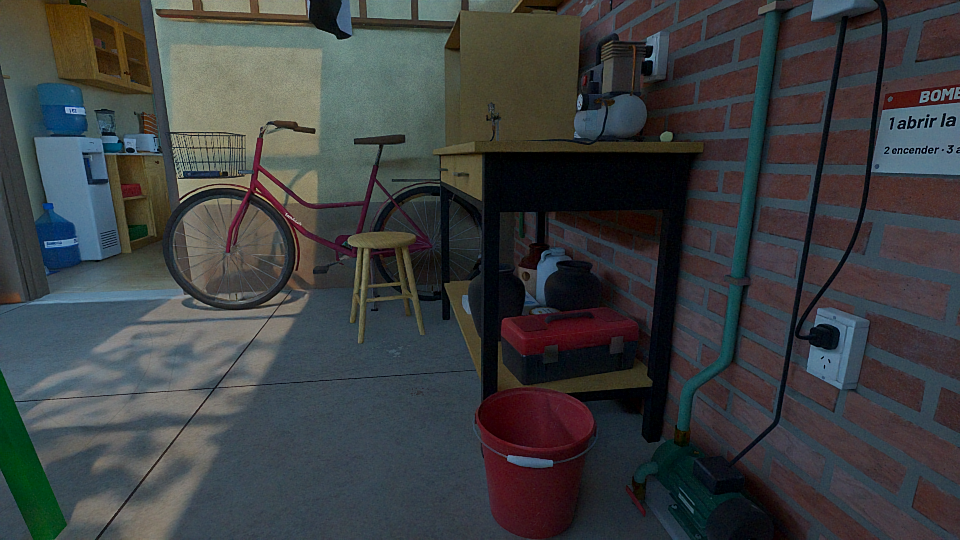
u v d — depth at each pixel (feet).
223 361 6.438
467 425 4.901
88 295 9.515
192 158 8.232
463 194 5.057
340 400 5.406
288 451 4.468
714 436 3.900
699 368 4.064
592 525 3.570
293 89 9.017
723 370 3.597
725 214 3.656
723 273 3.710
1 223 8.596
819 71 2.809
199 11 8.258
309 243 9.725
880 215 2.493
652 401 4.484
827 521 2.864
